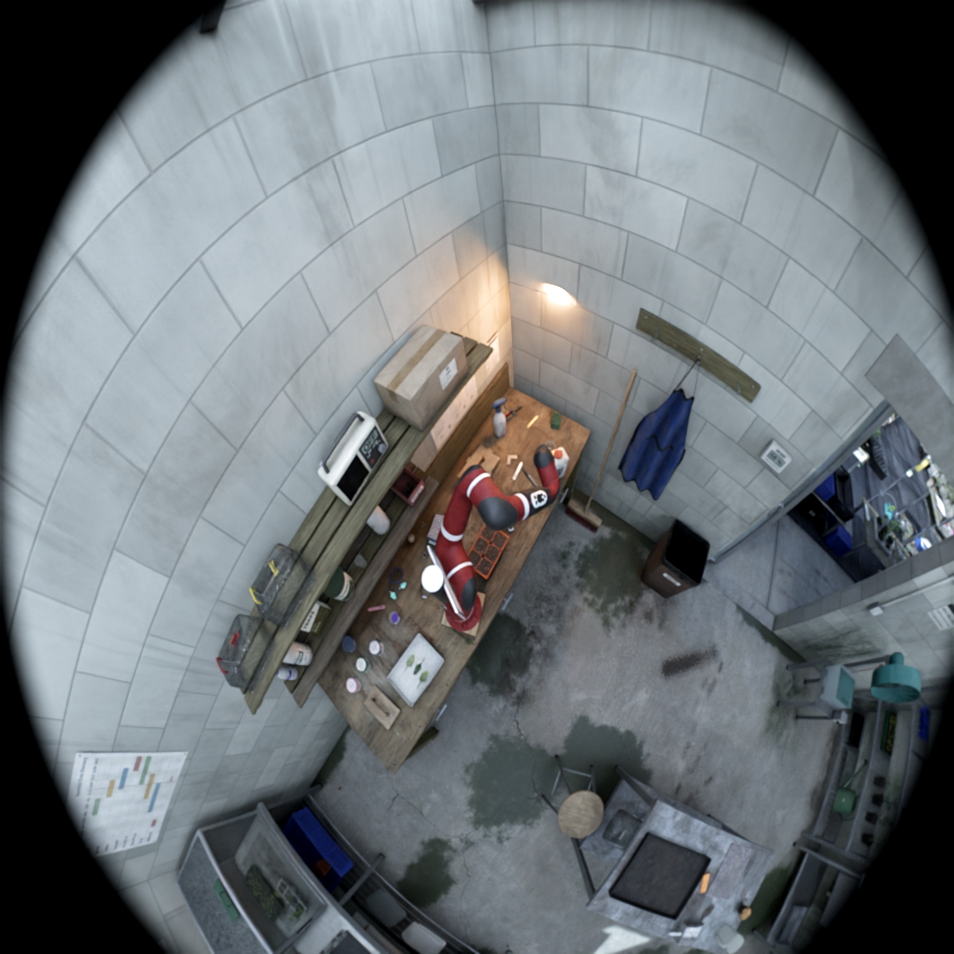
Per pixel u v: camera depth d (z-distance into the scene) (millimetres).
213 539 698
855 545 1873
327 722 1796
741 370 983
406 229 868
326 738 1865
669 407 1388
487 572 1601
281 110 315
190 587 643
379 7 258
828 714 1043
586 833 1205
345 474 958
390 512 1398
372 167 622
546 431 1965
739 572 2186
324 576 952
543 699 2093
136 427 372
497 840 1651
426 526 1802
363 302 889
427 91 560
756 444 1145
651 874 855
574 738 1934
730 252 700
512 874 1502
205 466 607
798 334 662
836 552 1919
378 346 1045
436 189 861
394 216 797
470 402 1822
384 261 871
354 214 678
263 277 549
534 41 480
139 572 451
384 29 319
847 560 1851
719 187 561
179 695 630
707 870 764
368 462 1045
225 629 821
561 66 530
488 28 480
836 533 1842
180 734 633
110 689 341
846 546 1753
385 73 429
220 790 880
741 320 846
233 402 630
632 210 866
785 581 2025
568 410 2085
